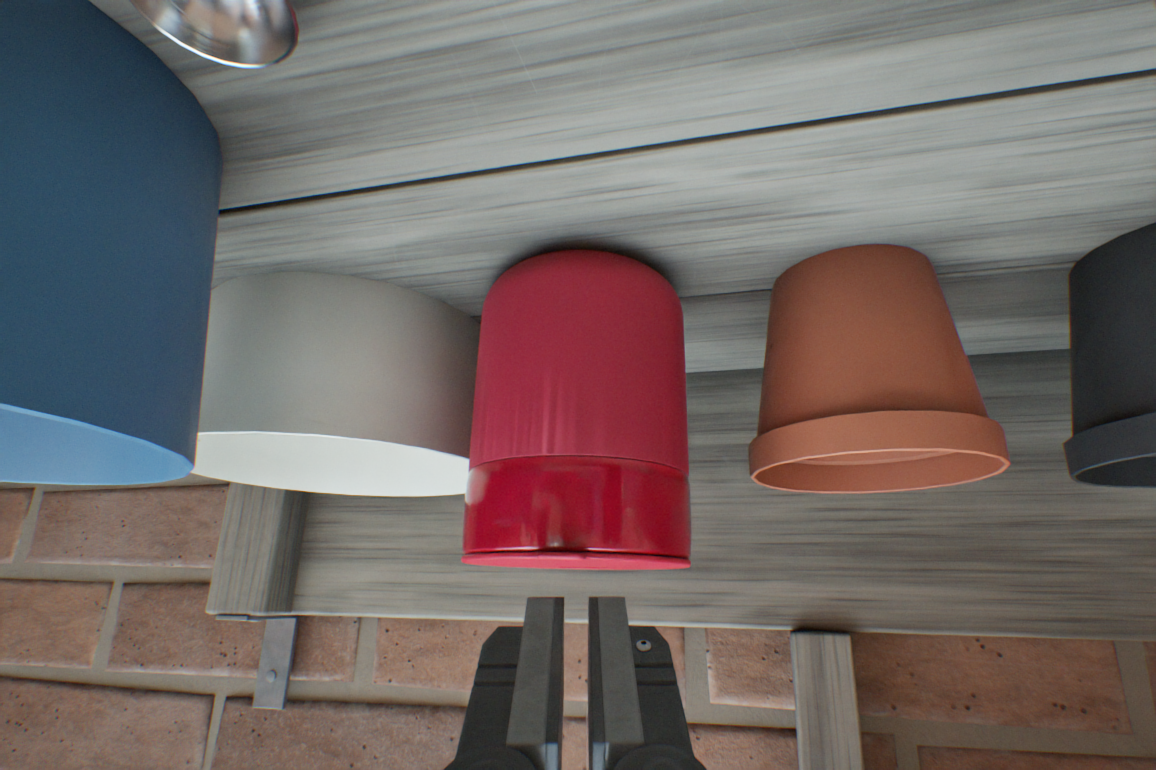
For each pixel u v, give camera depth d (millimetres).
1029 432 335
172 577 477
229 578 396
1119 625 301
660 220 230
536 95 173
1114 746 314
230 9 142
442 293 289
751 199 216
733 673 363
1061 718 321
